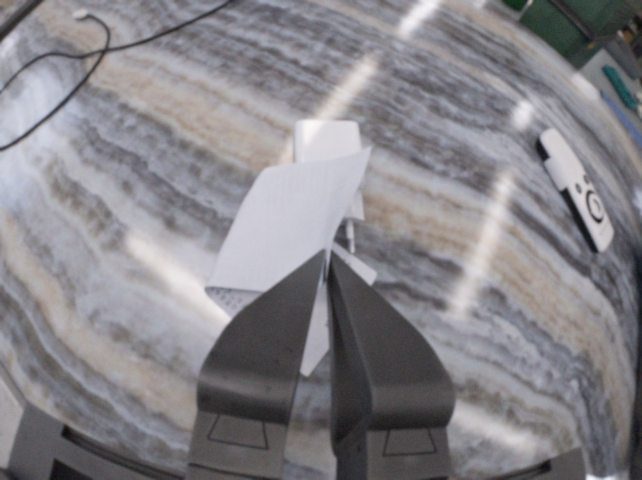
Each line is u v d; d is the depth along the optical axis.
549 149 0.202
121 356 0.146
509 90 0.232
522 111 0.227
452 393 0.057
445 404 0.056
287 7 0.226
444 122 0.208
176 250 0.165
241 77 0.199
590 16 0.230
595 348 0.181
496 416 0.161
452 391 0.057
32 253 0.150
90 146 0.174
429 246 0.183
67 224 0.159
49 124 0.174
